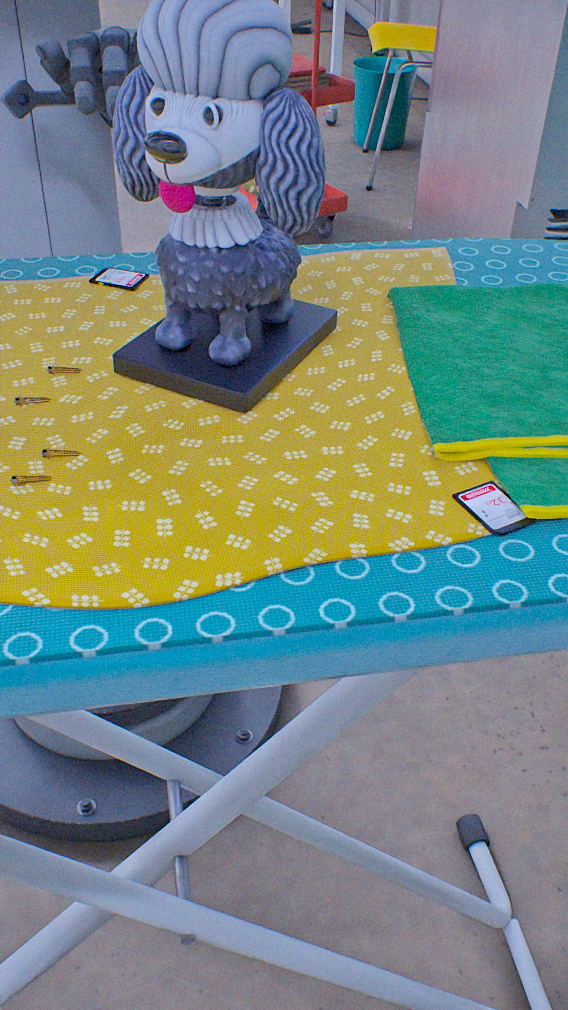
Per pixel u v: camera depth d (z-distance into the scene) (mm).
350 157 3565
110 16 5554
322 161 416
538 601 364
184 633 344
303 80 2580
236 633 346
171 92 401
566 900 1197
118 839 1245
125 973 1109
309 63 2617
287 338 501
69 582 363
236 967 1118
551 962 1133
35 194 871
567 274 610
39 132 838
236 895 1191
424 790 1322
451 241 649
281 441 445
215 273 442
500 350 507
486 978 1116
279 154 404
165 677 342
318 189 419
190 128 400
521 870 1228
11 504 401
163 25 384
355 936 1152
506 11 1802
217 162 406
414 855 1242
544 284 567
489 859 1205
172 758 799
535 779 1342
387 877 984
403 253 628
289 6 4631
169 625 347
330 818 1283
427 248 636
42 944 815
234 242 441
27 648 336
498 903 1147
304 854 1239
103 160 899
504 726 1417
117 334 526
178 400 472
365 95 3518
